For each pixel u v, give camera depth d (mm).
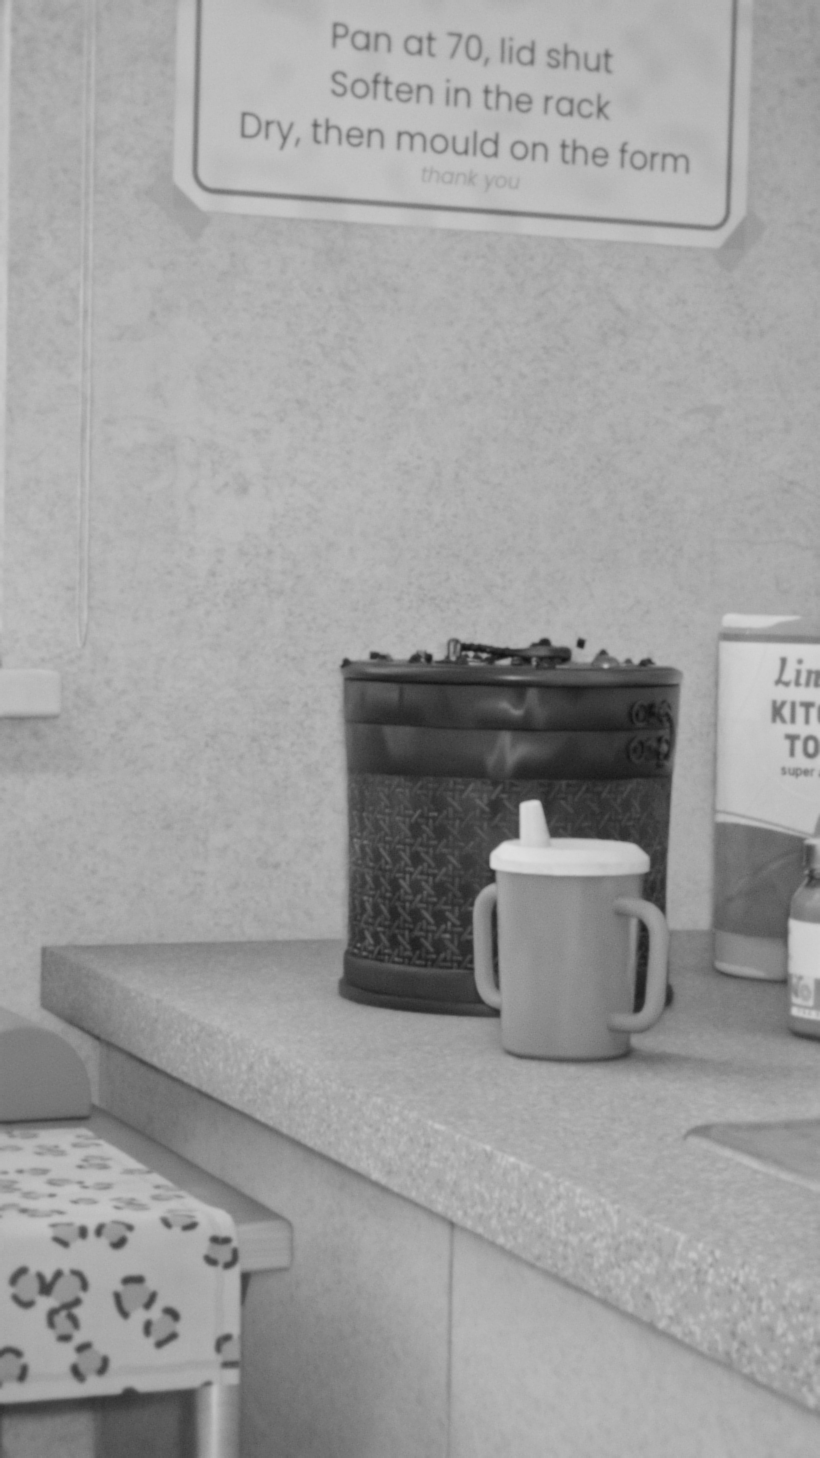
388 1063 1565
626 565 2182
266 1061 1610
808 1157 1314
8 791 2031
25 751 2034
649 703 1762
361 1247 1594
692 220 2185
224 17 2056
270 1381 1727
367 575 2113
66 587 2038
